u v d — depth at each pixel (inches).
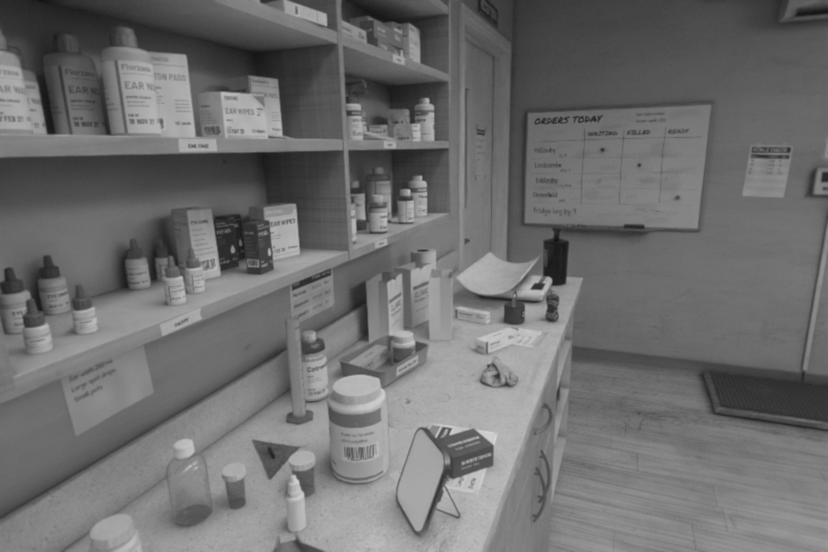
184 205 38.73
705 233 128.39
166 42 36.22
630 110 127.93
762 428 110.07
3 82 20.67
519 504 46.31
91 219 32.08
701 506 86.86
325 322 59.13
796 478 93.53
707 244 128.78
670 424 112.42
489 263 90.11
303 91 43.53
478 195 126.48
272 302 49.86
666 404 121.08
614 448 103.99
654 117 126.30
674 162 126.87
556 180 138.38
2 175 27.36
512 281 79.47
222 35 37.63
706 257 129.53
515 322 69.22
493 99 132.26
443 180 69.57
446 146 67.32
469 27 100.42
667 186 128.65
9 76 20.83
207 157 40.48
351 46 43.39
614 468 97.57
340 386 37.16
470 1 99.95
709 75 120.63
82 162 31.29
